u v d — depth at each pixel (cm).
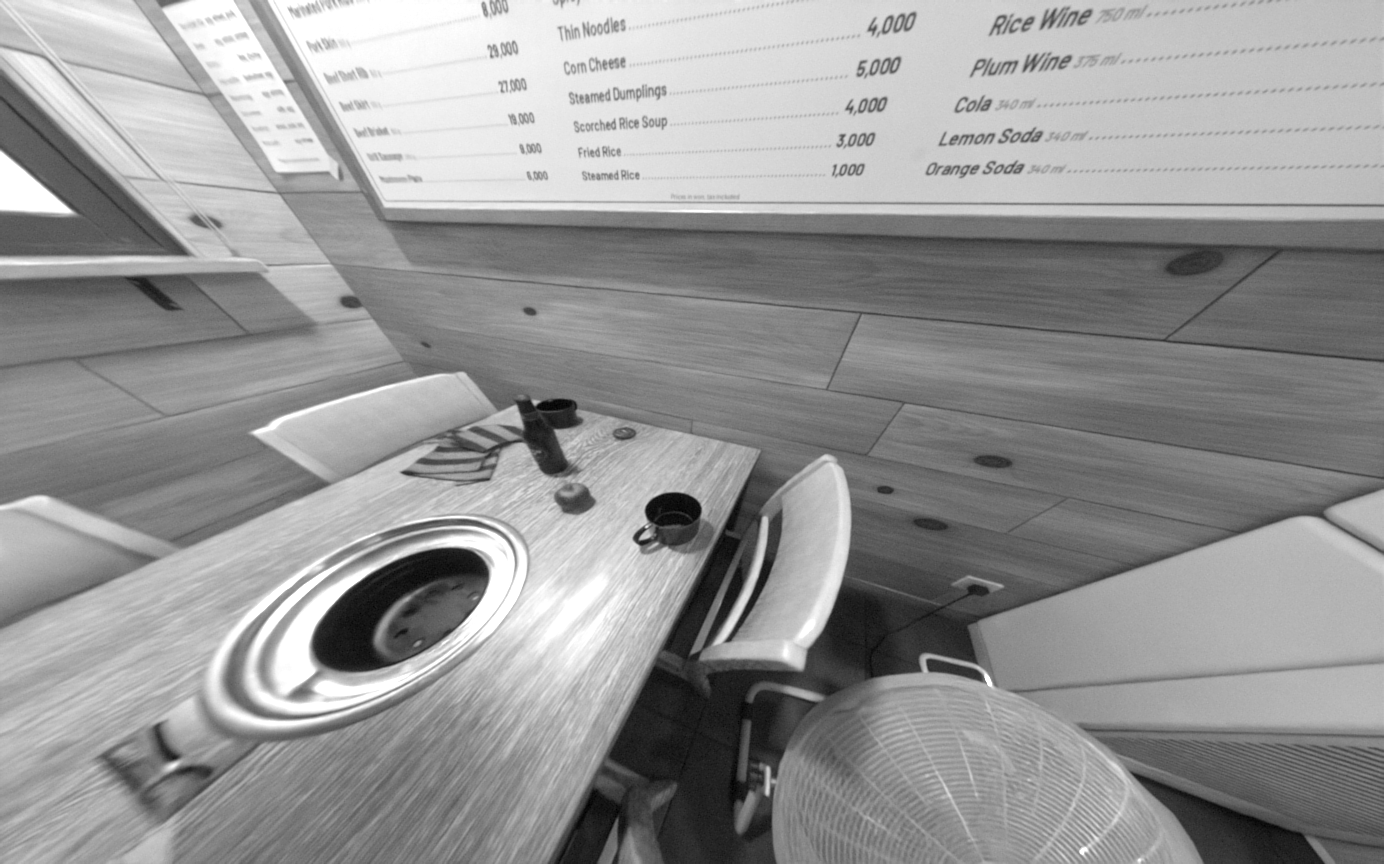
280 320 81.5
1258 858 64.0
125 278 62.3
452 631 42.1
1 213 52.7
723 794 68.7
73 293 58.6
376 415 74.1
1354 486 43.7
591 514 56.9
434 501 58.1
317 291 85.4
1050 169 32.9
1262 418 42.0
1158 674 55.1
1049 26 27.6
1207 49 26.0
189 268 64.3
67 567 44.7
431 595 54.1
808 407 65.5
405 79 47.6
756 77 35.4
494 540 52.9
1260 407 41.3
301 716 32.0
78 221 58.0
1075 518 62.2
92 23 52.5
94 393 63.6
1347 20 23.5
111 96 55.6
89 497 67.1
